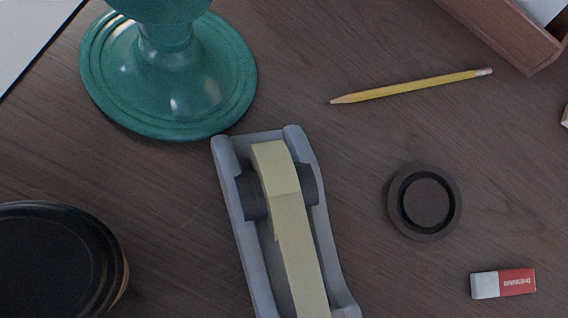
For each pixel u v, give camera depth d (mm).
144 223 308
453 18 451
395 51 416
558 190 480
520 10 413
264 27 365
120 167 306
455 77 433
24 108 288
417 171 394
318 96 376
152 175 314
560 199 479
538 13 432
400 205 391
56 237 206
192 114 323
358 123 389
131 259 301
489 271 426
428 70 429
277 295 319
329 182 370
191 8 233
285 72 367
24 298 198
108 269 213
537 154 474
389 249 385
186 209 320
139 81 303
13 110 285
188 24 268
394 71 412
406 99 414
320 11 388
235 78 340
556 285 460
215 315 319
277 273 321
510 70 475
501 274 418
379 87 403
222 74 331
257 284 305
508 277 421
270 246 322
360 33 402
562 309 459
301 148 321
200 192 326
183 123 320
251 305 330
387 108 403
